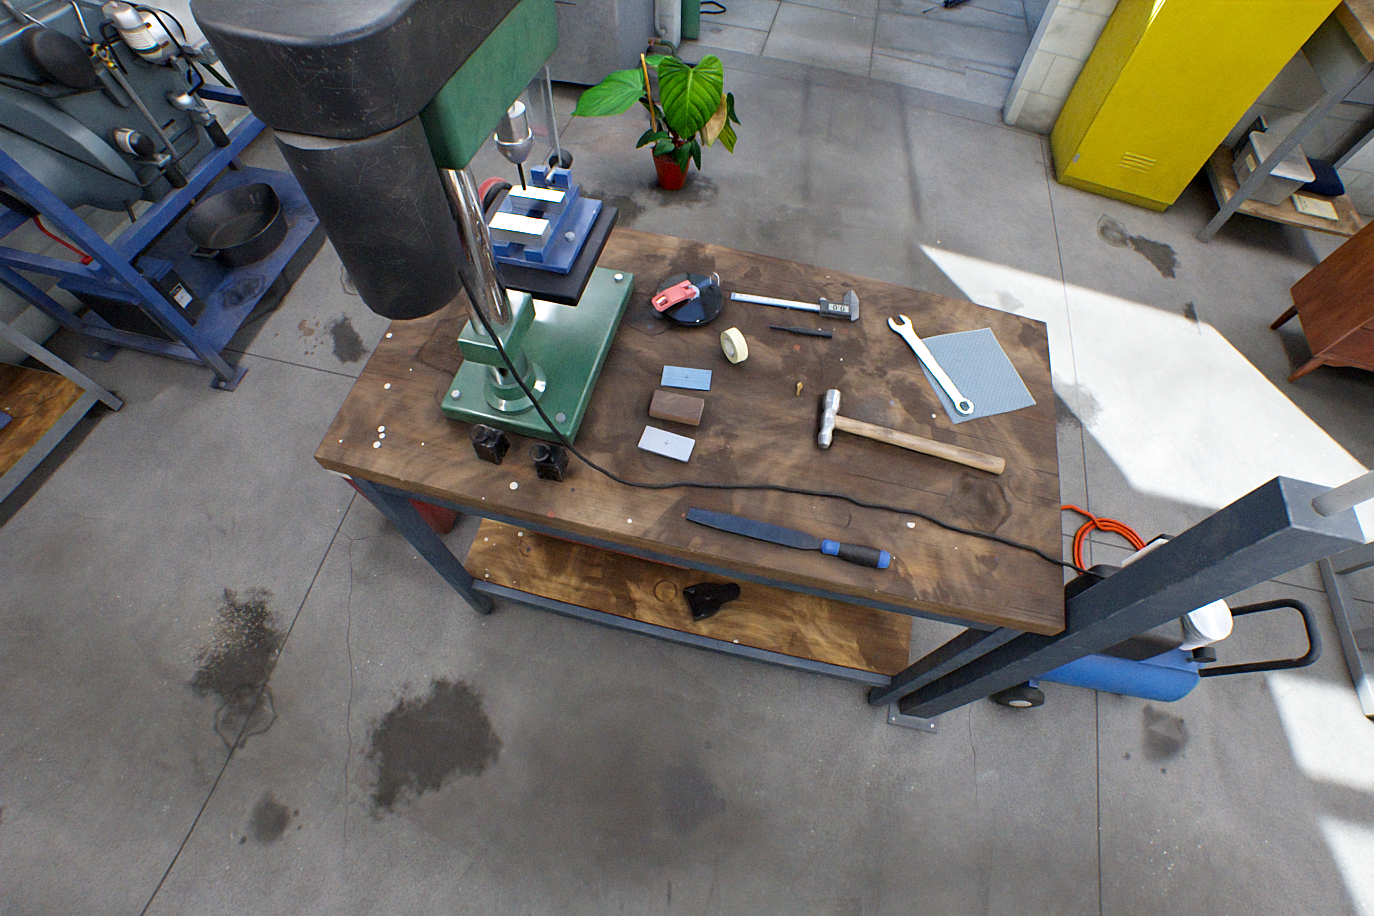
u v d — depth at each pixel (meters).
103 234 2.102
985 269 2.486
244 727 1.478
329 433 0.951
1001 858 1.468
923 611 0.965
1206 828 1.522
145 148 1.603
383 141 0.447
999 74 3.325
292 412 1.940
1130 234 2.709
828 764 1.564
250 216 2.207
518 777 1.493
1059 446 2.091
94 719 1.455
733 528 0.919
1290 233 2.850
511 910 1.345
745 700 1.630
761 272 1.178
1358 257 2.085
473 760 1.502
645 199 2.529
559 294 0.856
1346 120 2.653
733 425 1.010
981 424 1.048
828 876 1.433
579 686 1.615
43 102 1.465
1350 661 1.767
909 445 0.996
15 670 1.497
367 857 1.368
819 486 0.969
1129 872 1.462
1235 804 1.555
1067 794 1.551
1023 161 2.904
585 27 2.523
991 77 3.297
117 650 1.538
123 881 1.303
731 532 0.918
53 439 1.726
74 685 1.489
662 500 0.940
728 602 1.550
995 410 1.063
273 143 2.607
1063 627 0.885
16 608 1.571
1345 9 2.160
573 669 1.635
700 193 2.570
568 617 1.701
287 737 1.478
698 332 1.096
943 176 2.772
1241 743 1.636
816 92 3.037
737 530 0.917
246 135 1.885
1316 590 1.892
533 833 1.433
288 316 2.130
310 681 1.551
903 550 0.928
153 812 1.370
